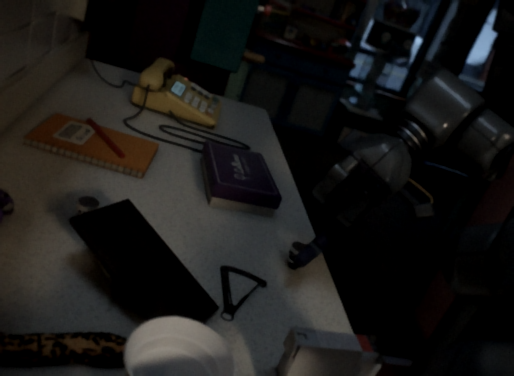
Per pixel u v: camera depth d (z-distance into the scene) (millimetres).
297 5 3983
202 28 1400
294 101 4111
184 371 366
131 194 710
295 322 566
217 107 1173
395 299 2400
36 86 880
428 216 575
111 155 778
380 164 549
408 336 2150
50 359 399
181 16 1543
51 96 955
